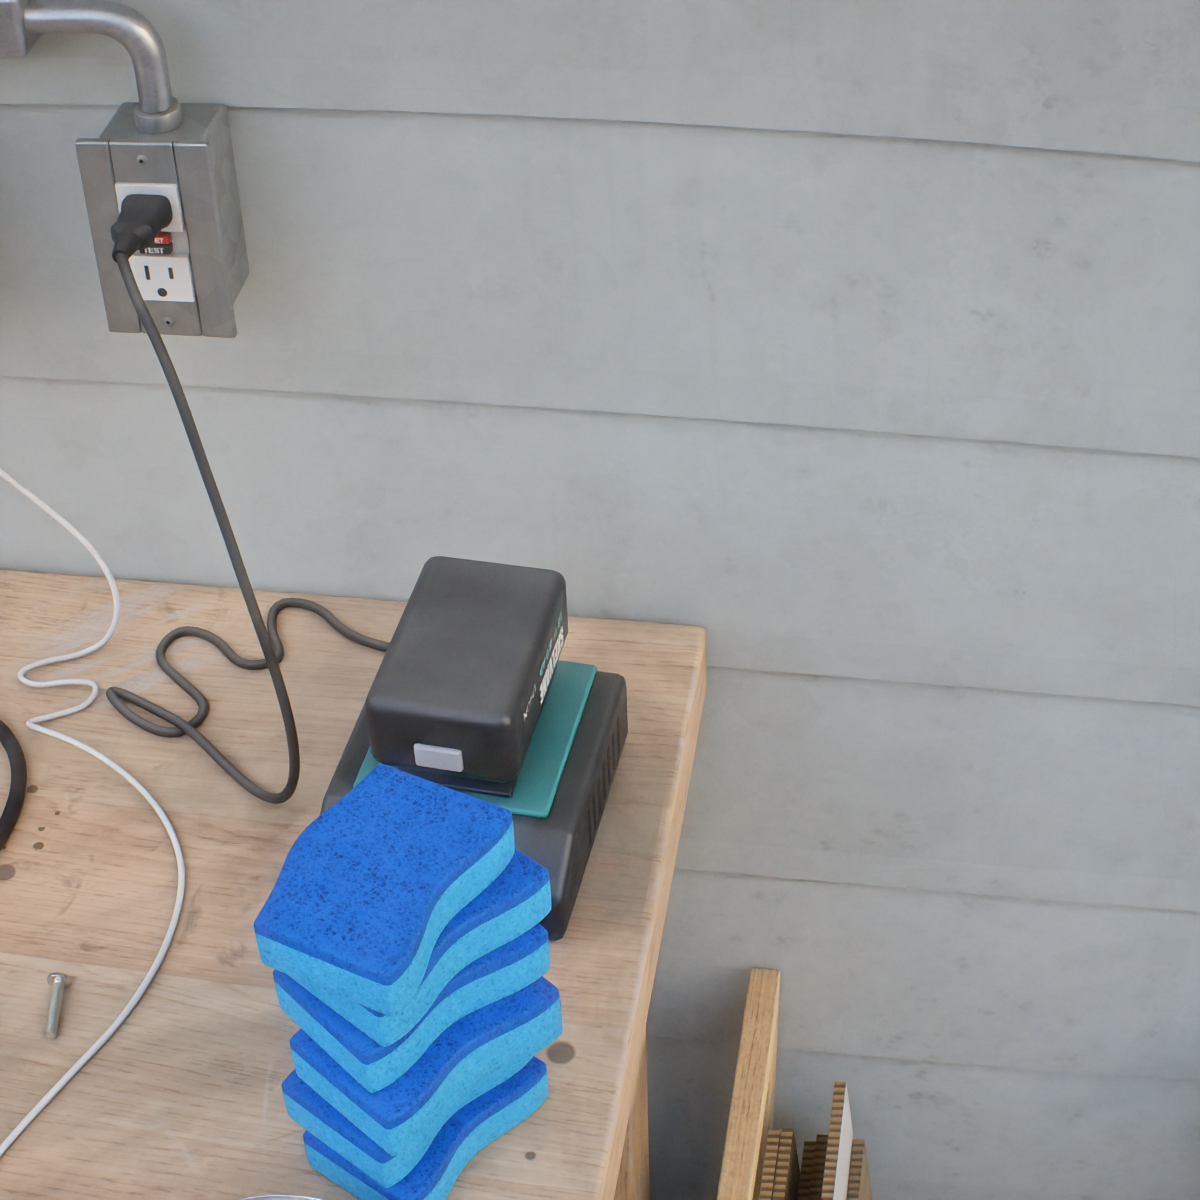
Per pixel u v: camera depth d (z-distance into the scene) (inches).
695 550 49.25
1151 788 51.92
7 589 51.86
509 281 45.27
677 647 49.63
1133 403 44.69
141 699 48.58
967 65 40.31
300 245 45.47
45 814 46.34
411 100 42.64
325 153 43.98
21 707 48.82
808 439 46.90
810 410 46.12
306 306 46.42
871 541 48.33
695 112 41.87
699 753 53.45
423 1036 35.94
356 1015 35.00
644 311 45.23
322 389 47.73
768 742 52.88
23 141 44.80
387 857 35.28
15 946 43.61
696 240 43.97
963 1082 60.55
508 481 48.85
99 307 47.23
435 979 35.42
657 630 50.06
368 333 46.62
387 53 42.05
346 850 35.41
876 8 39.88
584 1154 39.63
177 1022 42.12
